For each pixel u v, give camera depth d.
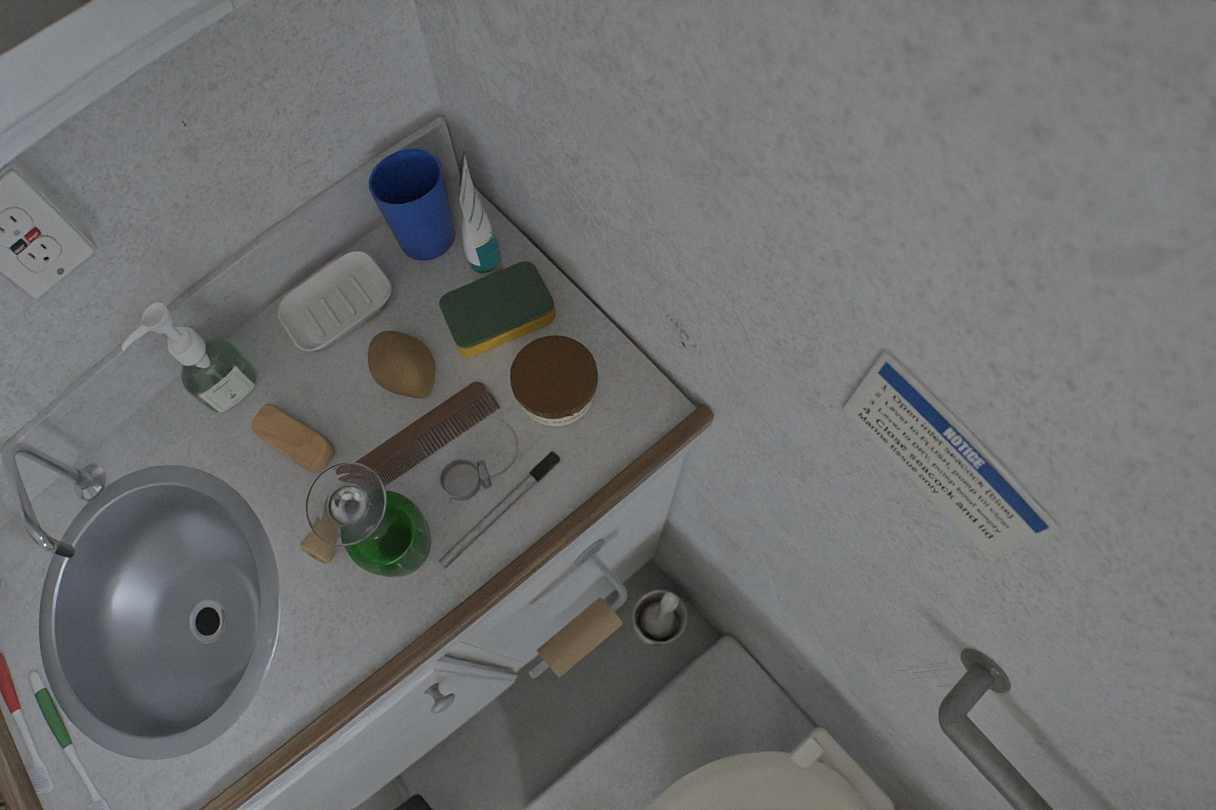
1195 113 0.179
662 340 0.684
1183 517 0.278
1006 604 0.461
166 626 0.743
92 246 0.524
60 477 0.693
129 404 0.708
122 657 0.696
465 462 0.688
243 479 0.690
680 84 0.398
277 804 0.659
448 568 0.654
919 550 0.525
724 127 0.394
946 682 0.636
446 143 0.781
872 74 0.282
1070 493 0.340
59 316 0.574
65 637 0.638
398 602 0.642
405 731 0.842
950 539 0.476
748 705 1.276
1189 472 0.262
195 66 0.506
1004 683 0.526
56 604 0.638
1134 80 0.189
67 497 0.683
